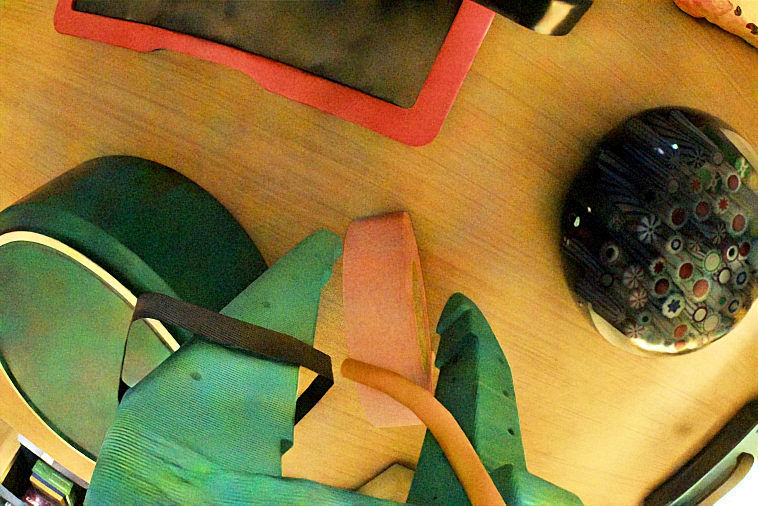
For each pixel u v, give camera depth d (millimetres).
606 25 96
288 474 196
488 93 110
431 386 122
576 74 105
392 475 176
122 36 94
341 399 166
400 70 98
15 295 99
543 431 169
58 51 107
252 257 132
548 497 53
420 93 99
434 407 53
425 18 91
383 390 60
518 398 160
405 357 87
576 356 149
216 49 96
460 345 100
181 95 116
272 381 58
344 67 99
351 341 89
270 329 65
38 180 131
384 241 96
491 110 112
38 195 92
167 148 124
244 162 125
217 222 124
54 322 102
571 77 105
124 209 99
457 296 112
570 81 106
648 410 161
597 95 107
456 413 84
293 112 117
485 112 113
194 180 128
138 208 103
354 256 94
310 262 84
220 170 126
